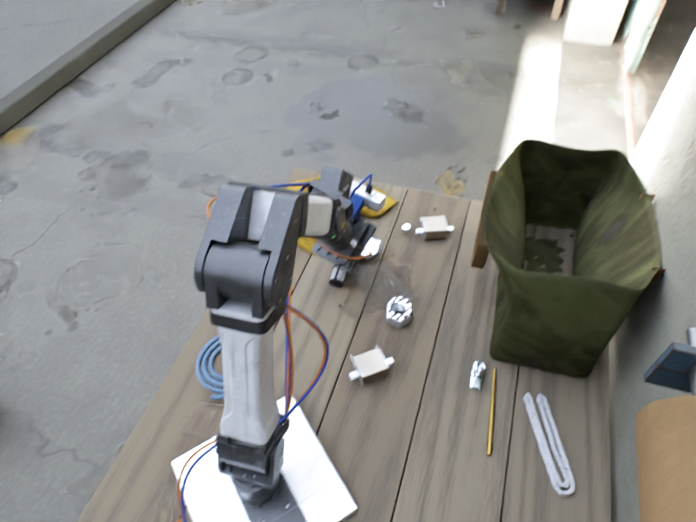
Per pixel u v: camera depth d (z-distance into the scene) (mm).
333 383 849
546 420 784
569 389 822
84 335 1897
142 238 2227
